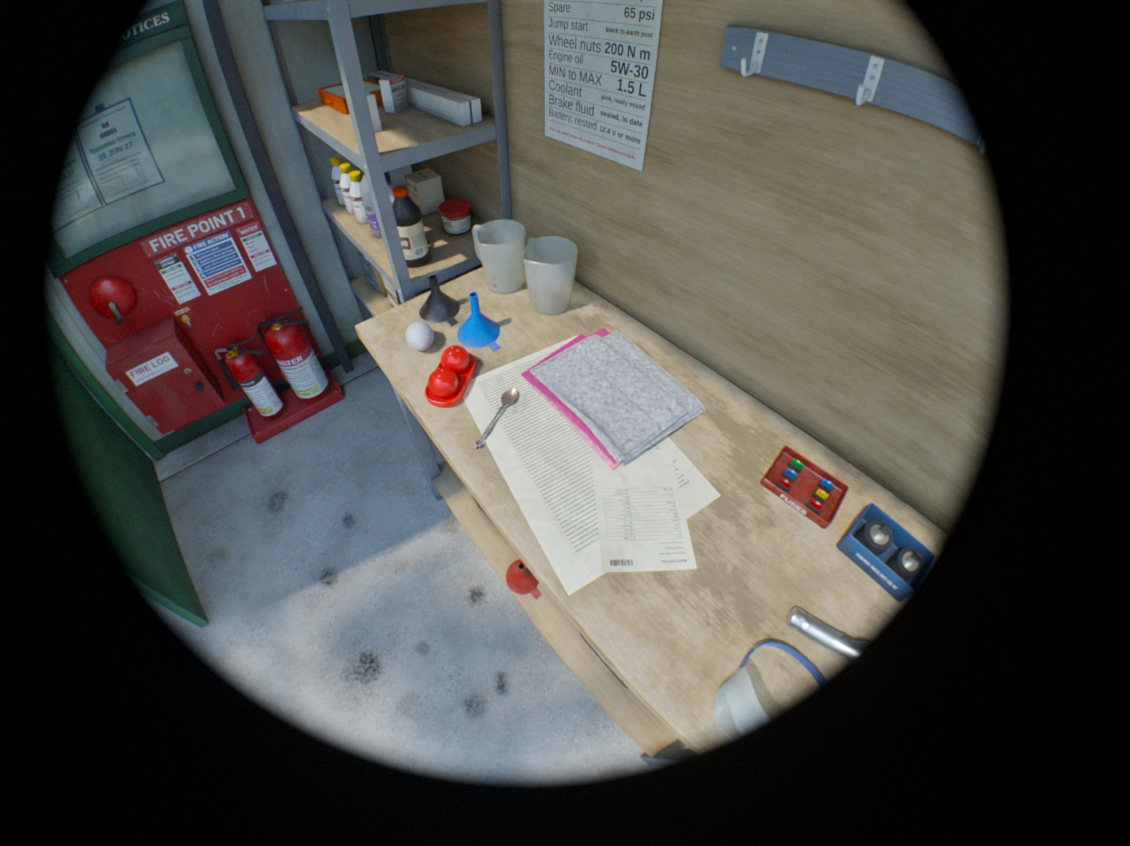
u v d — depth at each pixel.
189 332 1.569
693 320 0.902
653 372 0.895
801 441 0.764
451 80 1.247
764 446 0.762
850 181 0.550
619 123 0.830
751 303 0.770
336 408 1.948
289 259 1.728
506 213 1.283
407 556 1.438
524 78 0.993
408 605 1.312
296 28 1.329
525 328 1.031
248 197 1.494
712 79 0.646
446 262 1.264
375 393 2.013
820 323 0.674
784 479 0.683
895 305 0.564
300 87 1.436
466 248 1.322
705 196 0.753
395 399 1.983
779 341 0.753
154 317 1.452
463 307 1.100
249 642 1.185
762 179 0.655
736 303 0.797
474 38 1.073
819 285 0.650
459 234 1.383
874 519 0.614
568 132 0.953
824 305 0.656
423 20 1.222
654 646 0.529
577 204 1.041
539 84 0.963
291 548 1.448
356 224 1.465
